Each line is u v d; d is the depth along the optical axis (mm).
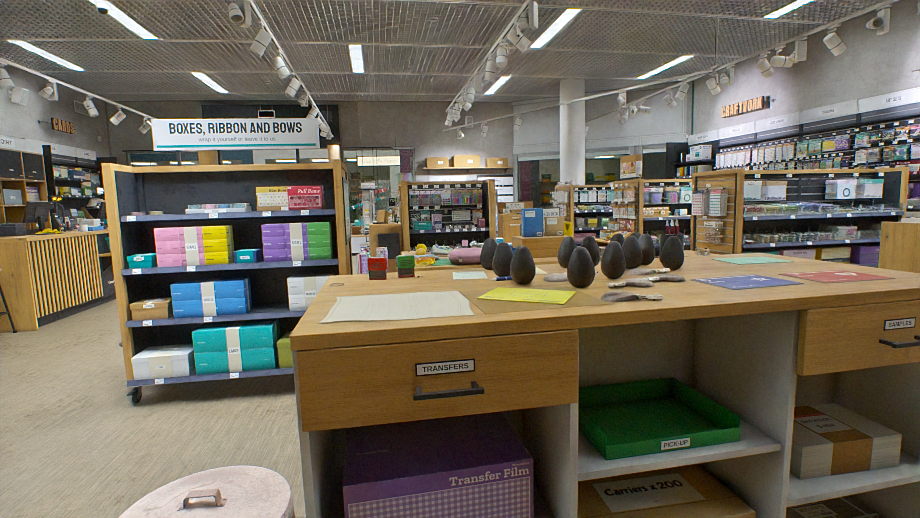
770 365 1073
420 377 848
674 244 1374
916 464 1186
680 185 6265
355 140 10681
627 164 6123
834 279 1156
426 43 6979
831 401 1466
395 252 4794
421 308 977
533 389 890
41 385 3001
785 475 1050
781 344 1040
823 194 4588
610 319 907
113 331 4352
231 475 1225
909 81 5579
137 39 6297
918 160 5467
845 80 6380
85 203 8769
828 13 6067
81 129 8845
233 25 6036
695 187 4696
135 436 2292
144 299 2753
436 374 851
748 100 7963
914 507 1233
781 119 7371
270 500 1121
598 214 8001
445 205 5245
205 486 1169
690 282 1191
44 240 4624
